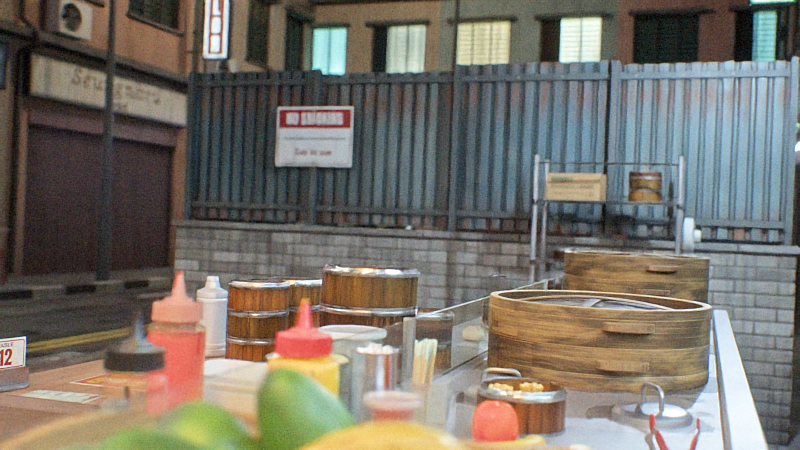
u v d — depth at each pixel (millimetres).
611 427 1288
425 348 1239
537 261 5230
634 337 1584
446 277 5423
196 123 6168
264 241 5856
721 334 2259
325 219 5823
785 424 4758
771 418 4786
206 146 6138
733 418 1221
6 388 1742
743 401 1350
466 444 674
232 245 5935
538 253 5228
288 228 5769
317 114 5785
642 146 5137
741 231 4948
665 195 5111
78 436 618
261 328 1786
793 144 4811
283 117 5870
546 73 5333
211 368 1198
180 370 1002
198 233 6026
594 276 2626
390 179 5670
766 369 4796
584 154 5250
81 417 628
